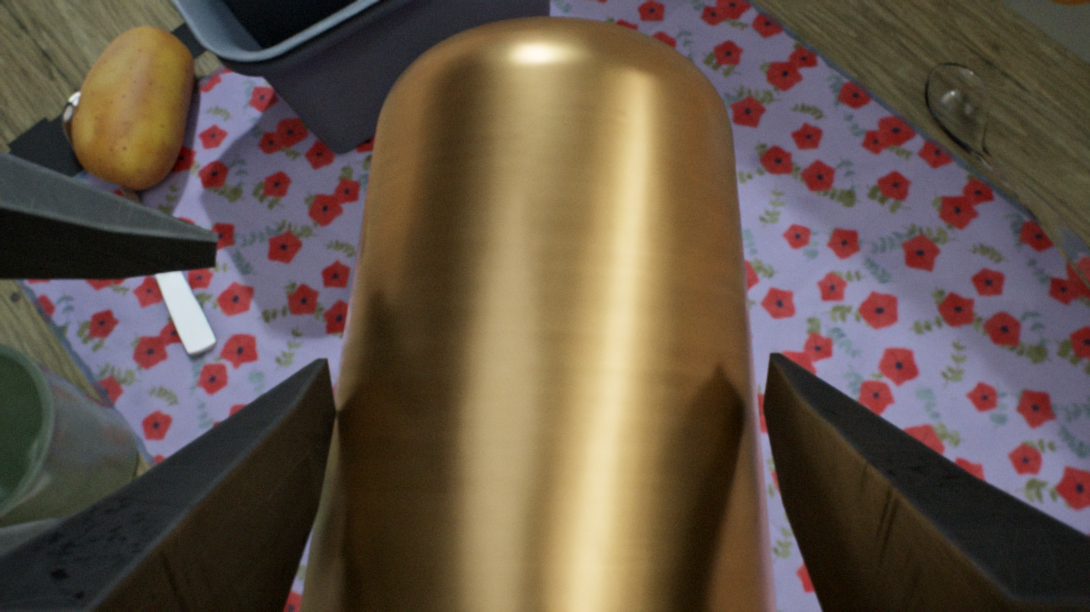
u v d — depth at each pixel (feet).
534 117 0.399
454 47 0.431
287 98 1.517
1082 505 1.437
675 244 0.399
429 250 0.396
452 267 0.387
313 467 0.380
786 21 1.798
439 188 0.403
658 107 0.415
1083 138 1.661
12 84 1.889
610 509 0.351
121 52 1.682
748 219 1.653
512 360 0.366
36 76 1.892
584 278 0.377
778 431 0.393
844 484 0.325
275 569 0.346
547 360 0.366
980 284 1.576
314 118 1.589
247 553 0.321
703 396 0.387
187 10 1.347
